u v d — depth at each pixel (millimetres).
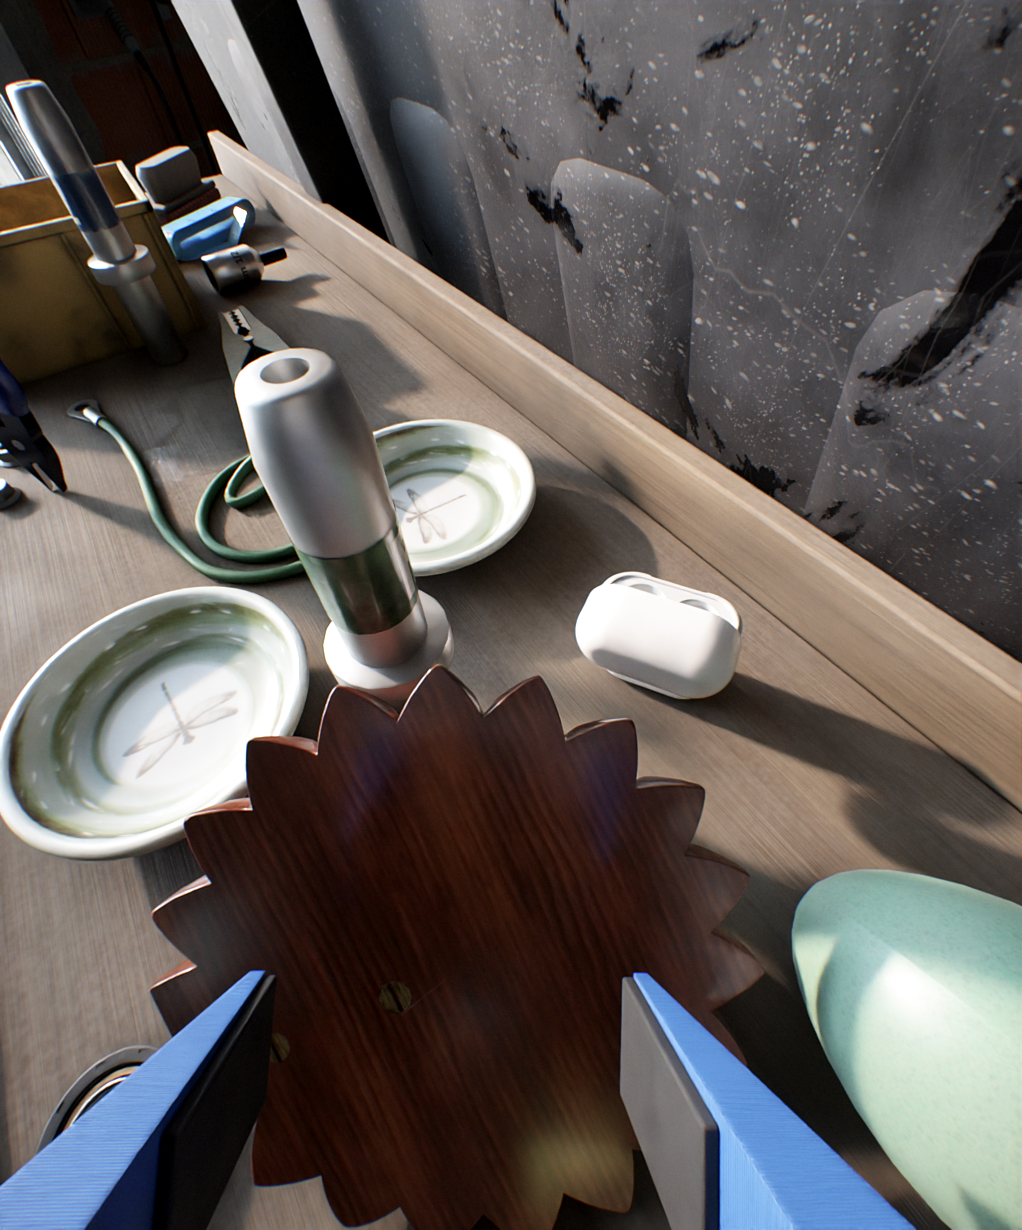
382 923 114
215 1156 69
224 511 272
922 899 117
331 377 89
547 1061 116
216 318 400
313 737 196
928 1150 98
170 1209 58
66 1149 55
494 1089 116
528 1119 117
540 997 115
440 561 212
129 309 334
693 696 153
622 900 114
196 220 462
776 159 185
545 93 251
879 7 141
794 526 196
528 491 233
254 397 86
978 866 160
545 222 308
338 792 113
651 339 287
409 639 137
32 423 260
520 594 230
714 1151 63
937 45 136
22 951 161
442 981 115
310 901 114
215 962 115
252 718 192
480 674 208
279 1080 117
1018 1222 88
